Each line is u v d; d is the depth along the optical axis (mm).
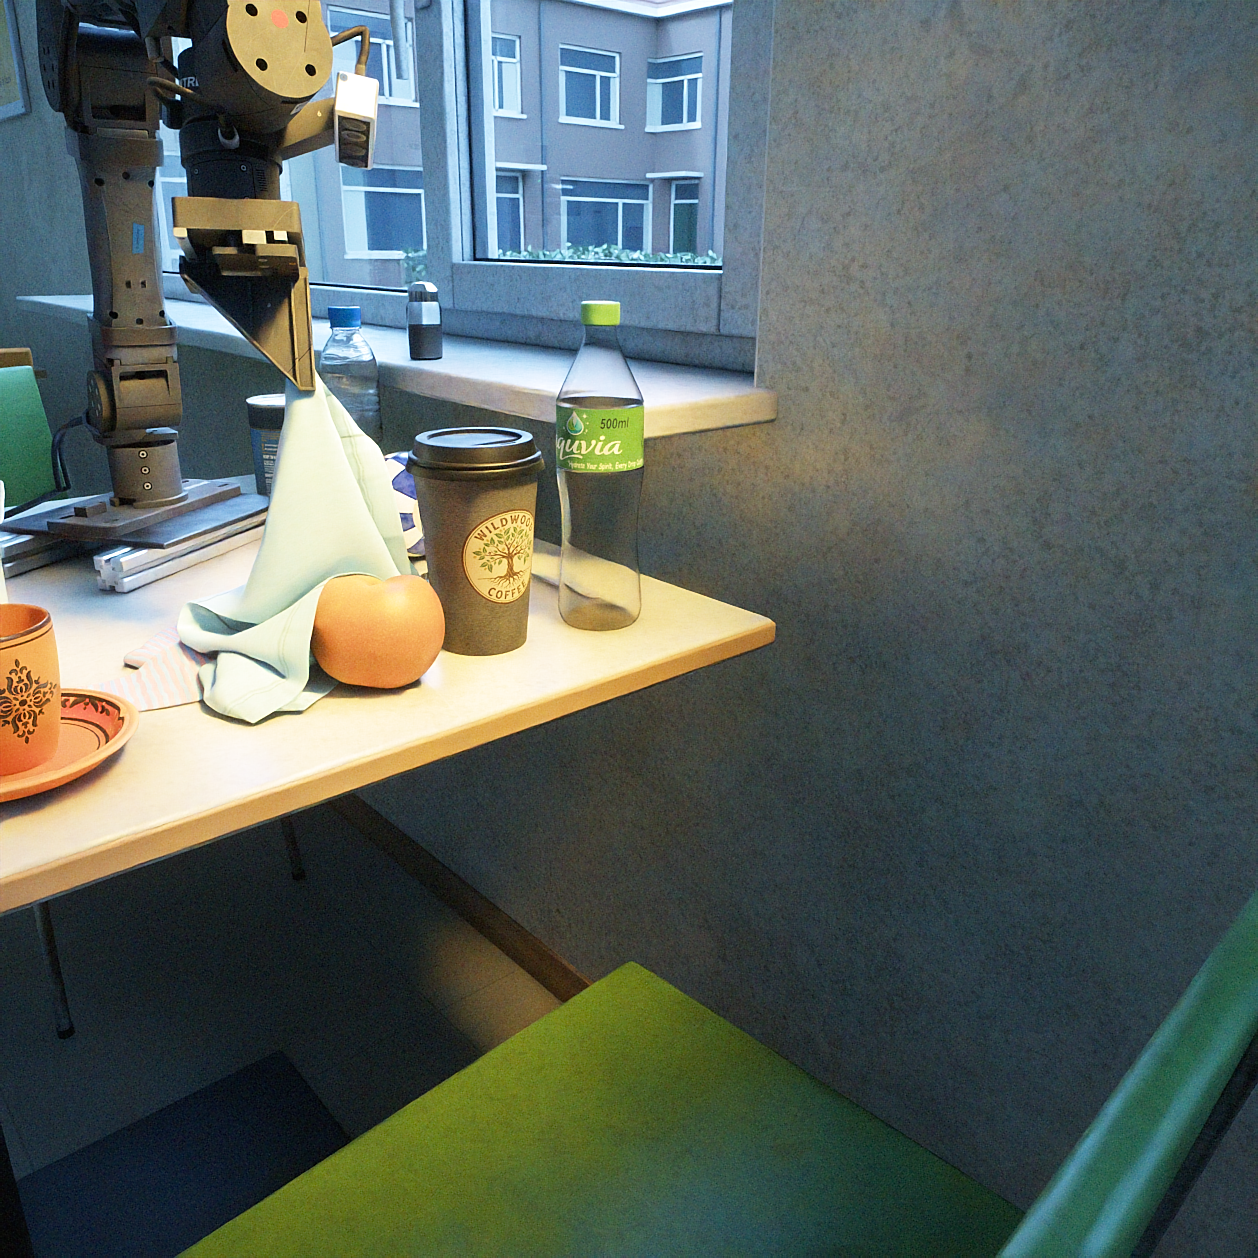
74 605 856
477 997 1500
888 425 878
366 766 617
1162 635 745
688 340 1132
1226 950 312
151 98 834
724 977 1211
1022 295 767
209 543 987
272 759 607
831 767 1013
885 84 812
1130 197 697
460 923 1663
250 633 680
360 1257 613
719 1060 764
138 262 889
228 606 727
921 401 850
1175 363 699
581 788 1348
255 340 669
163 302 922
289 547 697
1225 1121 521
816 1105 725
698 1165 677
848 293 879
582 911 1412
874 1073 1061
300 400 682
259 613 710
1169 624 740
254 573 704
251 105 598
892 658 929
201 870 1793
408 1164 675
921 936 975
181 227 611
